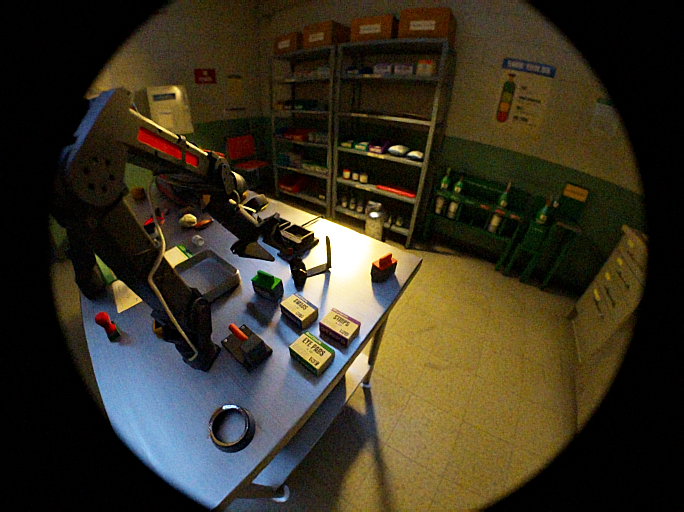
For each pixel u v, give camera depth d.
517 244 1.839
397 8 1.621
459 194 1.985
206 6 1.864
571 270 1.721
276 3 2.208
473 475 0.718
